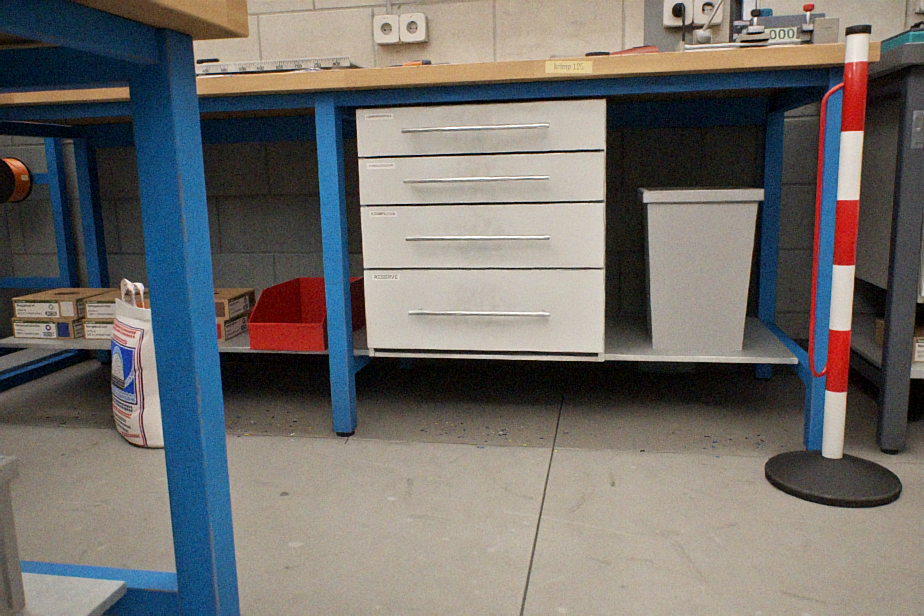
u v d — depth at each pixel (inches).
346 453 71.28
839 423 60.51
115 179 106.60
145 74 29.93
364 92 69.71
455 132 69.00
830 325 59.91
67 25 24.57
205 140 99.77
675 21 87.85
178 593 33.97
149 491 63.68
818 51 60.00
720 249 72.24
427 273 71.81
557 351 70.79
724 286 72.95
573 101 66.60
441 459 69.18
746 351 73.50
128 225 107.48
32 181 105.18
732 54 61.20
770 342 77.00
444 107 68.79
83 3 25.24
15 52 31.03
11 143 108.67
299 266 103.73
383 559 51.41
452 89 68.18
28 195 105.66
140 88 30.07
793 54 60.37
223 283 106.30
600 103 66.21
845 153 57.18
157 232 31.03
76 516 59.25
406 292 72.52
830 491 58.01
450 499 60.63
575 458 68.61
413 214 71.06
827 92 57.14
